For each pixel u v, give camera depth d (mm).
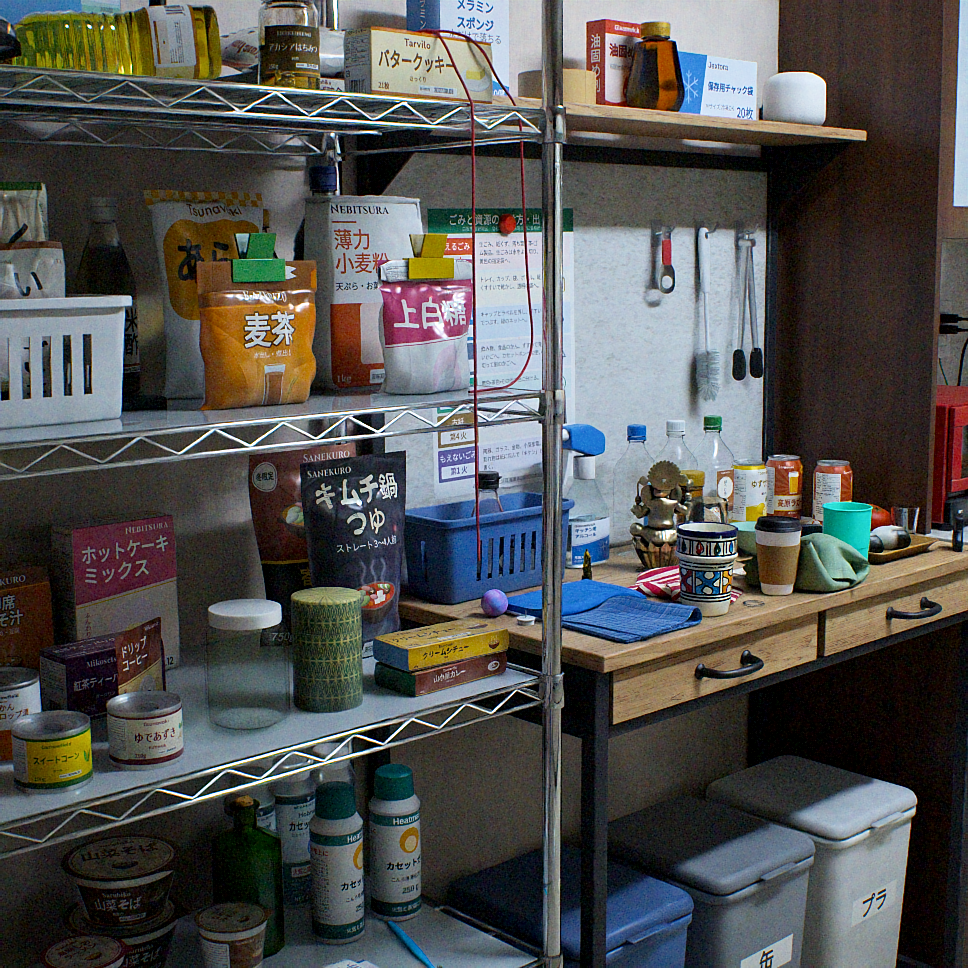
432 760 2248
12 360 1356
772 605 2021
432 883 2276
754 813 2445
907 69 2448
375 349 1760
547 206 1673
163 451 1875
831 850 2348
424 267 1677
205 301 1496
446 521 2003
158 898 1742
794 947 2288
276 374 1550
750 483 2518
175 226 1594
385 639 1717
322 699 1618
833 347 2616
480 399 1638
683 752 2666
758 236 2615
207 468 1922
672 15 2434
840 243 2582
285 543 1882
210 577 1943
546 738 1769
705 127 2208
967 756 2443
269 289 1562
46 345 1450
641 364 2440
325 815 1833
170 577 1780
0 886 1784
